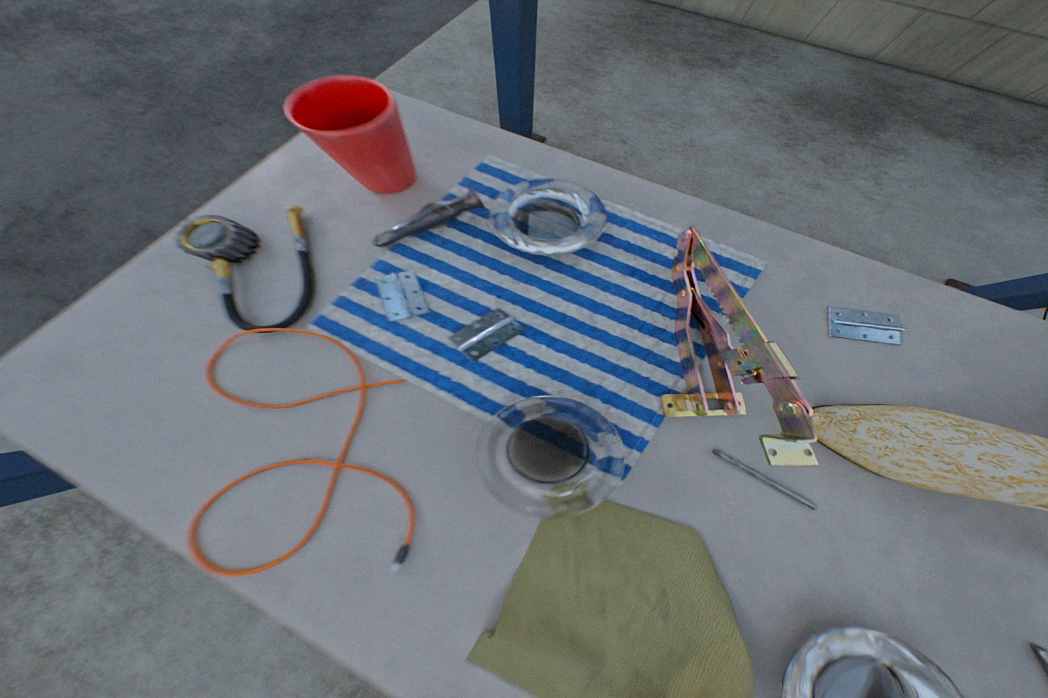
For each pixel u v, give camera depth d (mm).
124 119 1390
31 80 1473
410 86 1429
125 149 1337
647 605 223
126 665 808
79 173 1300
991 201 1202
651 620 221
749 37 1500
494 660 216
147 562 876
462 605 227
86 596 854
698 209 327
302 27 1564
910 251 1142
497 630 208
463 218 323
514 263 306
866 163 1265
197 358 285
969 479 204
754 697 195
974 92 1374
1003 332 283
